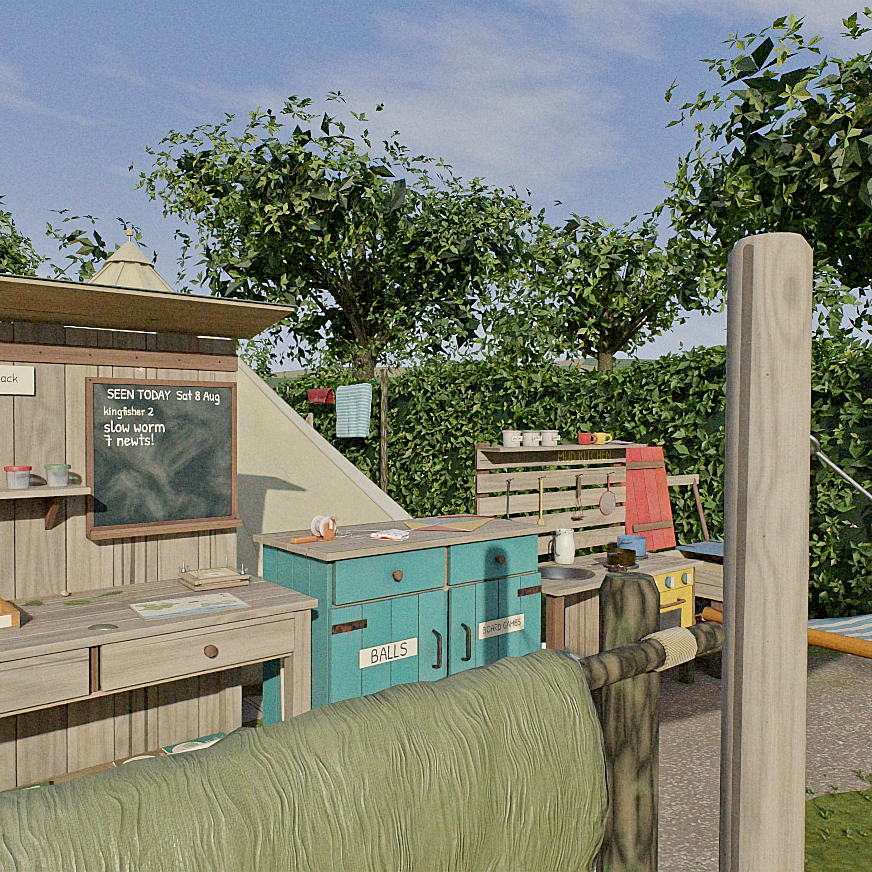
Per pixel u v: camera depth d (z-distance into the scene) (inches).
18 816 18.70
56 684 74.39
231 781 21.68
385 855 23.39
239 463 166.57
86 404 96.15
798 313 43.15
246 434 177.76
